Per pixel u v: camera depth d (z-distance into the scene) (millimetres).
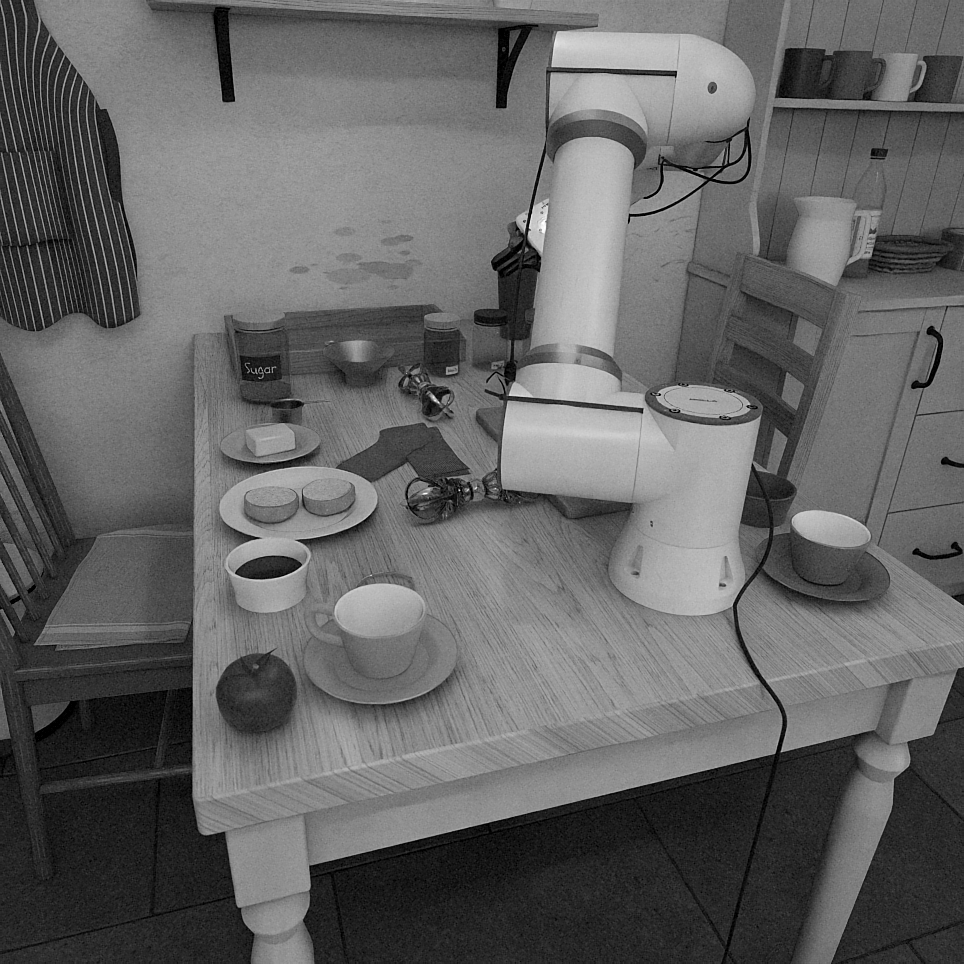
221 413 1313
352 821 725
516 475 830
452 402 1388
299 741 668
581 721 701
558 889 1413
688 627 826
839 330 1450
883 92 1808
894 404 1868
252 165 1627
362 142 1671
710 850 1496
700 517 810
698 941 1334
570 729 701
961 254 2000
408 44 1618
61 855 1446
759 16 1680
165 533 1575
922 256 1931
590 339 839
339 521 981
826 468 1890
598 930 1347
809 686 777
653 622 832
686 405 802
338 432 1257
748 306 1819
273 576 847
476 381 1492
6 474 1333
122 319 1617
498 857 1468
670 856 1485
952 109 1832
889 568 941
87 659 1235
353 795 657
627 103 877
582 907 1384
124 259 1581
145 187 1586
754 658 784
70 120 1444
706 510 806
